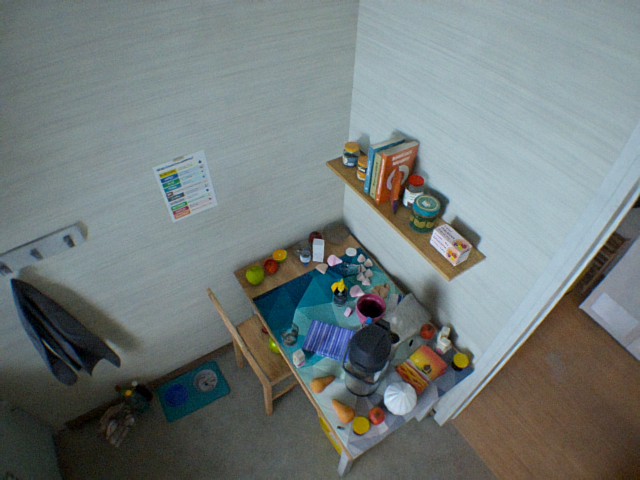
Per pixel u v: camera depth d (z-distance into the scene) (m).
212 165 1.539
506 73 1.018
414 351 1.729
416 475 2.008
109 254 1.525
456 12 1.068
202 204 1.638
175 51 1.165
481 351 1.617
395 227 1.471
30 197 1.184
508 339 1.420
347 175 1.682
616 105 0.797
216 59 1.260
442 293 1.708
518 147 1.086
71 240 1.359
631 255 2.259
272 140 1.627
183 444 2.084
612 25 0.728
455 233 1.355
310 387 1.574
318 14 1.351
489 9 0.973
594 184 0.924
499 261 1.333
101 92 1.116
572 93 0.880
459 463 2.050
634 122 0.776
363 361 1.337
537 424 2.194
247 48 1.295
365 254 2.124
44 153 1.126
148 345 2.042
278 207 1.919
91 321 1.696
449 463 2.051
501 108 1.082
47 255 1.338
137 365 2.100
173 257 1.740
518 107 1.031
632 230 2.604
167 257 1.719
